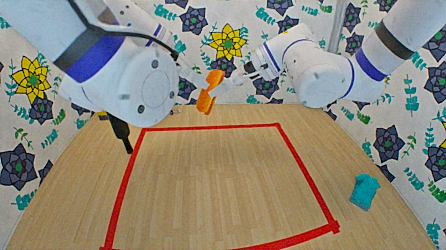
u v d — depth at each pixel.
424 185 0.295
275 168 0.518
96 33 0.101
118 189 0.392
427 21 0.108
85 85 0.134
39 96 0.342
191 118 0.733
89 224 0.282
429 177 0.282
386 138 0.479
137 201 0.374
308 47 0.285
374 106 0.537
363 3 0.484
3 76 0.187
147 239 0.295
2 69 0.180
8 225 0.150
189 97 0.814
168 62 0.183
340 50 0.702
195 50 0.685
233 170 0.504
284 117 0.793
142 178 0.441
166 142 0.587
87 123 0.635
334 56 0.271
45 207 0.266
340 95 0.297
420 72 0.315
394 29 0.161
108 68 0.134
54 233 0.223
